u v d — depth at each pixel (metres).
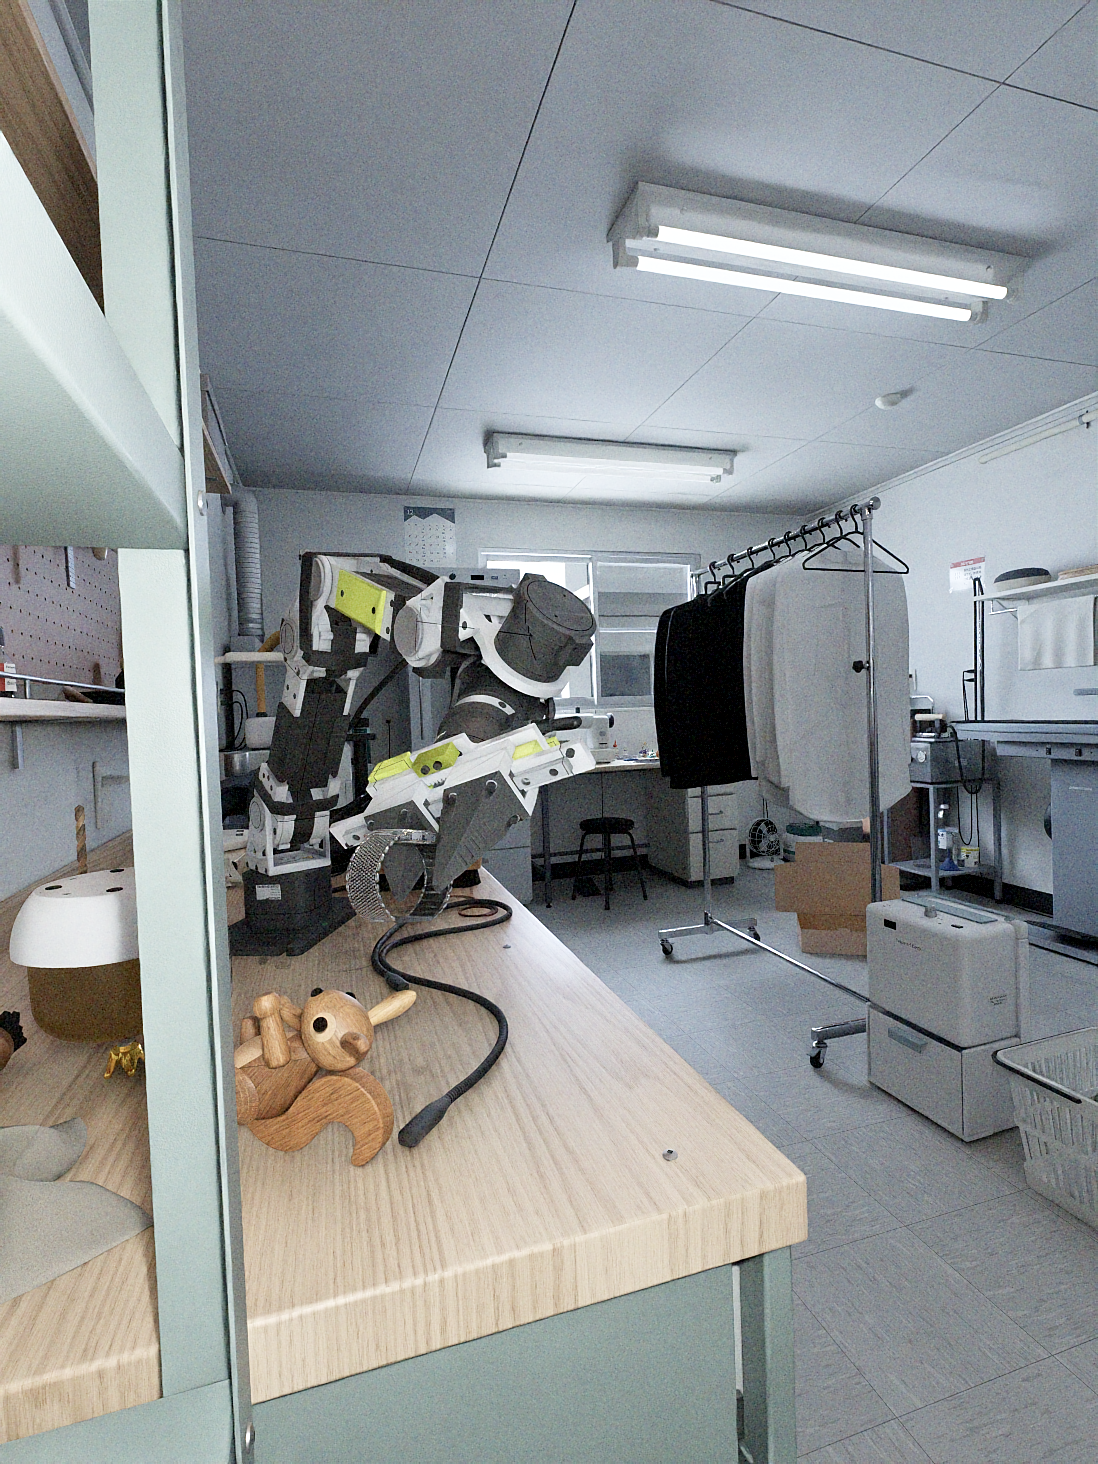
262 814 0.832
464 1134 0.437
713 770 2.831
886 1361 1.170
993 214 1.976
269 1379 0.308
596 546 4.661
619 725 4.728
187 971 0.275
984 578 3.760
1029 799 3.574
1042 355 2.813
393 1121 0.413
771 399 3.127
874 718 2.149
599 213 1.913
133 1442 0.256
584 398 3.046
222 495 3.192
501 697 0.532
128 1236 0.359
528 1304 0.342
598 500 4.541
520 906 0.945
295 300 2.257
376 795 0.489
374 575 0.700
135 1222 0.369
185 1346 0.277
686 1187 0.381
